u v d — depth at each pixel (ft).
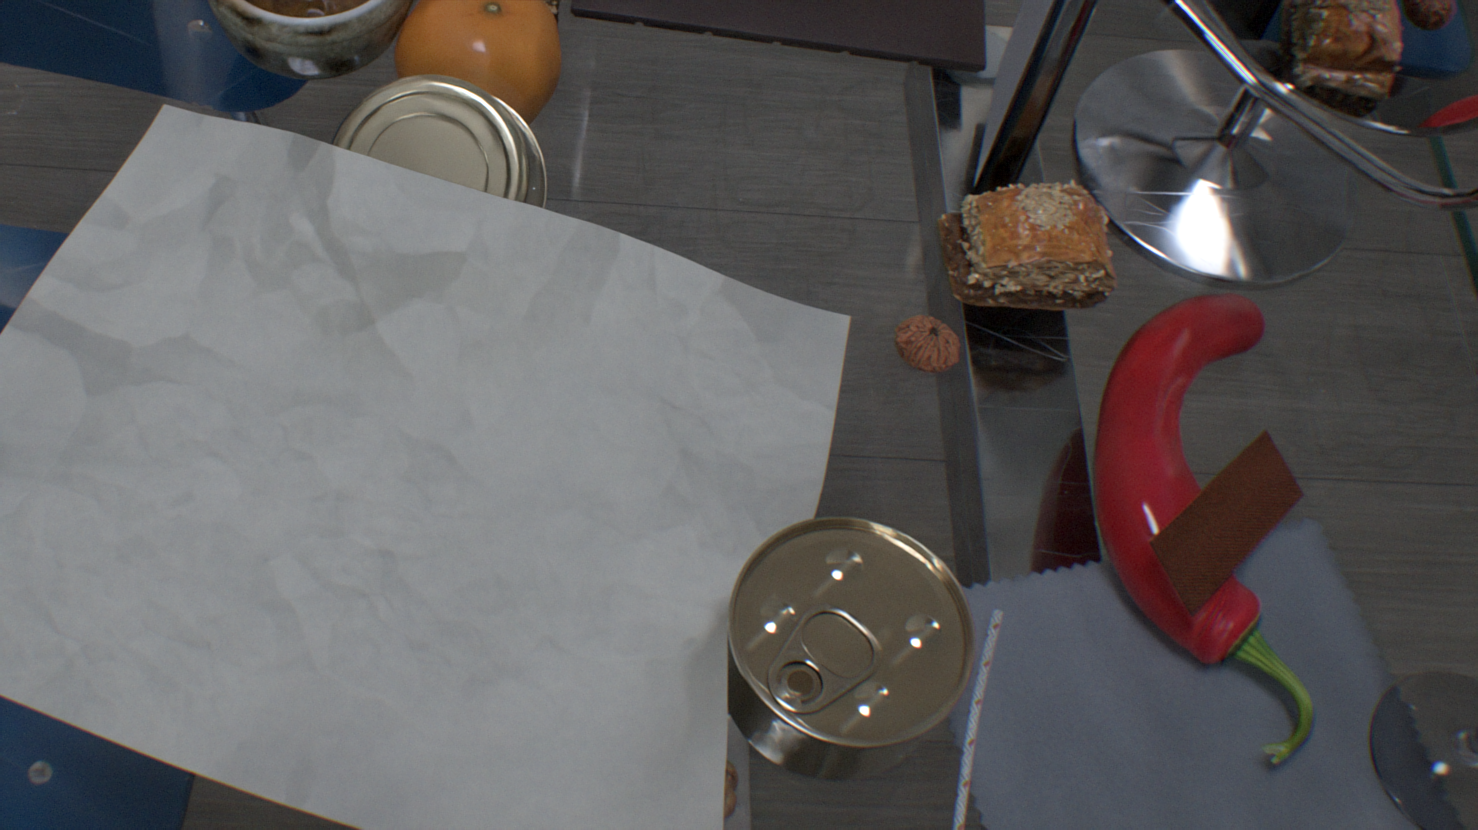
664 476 1.972
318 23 2.105
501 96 2.127
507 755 1.783
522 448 1.985
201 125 2.168
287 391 2.014
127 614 1.853
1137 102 2.269
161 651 1.832
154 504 1.928
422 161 1.990
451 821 1.742
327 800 1.749
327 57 2.138
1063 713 1.827
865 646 1.740
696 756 1.718
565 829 1.738
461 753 1.783
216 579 1.881
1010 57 2.212
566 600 1.883
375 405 2.006
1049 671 1.854
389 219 1.975
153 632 1.843
